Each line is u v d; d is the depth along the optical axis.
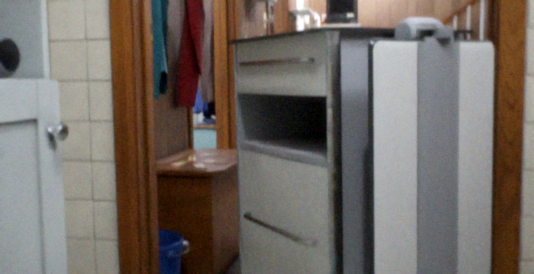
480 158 1.217
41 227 1.037
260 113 1.525
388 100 1.073
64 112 1.535
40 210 1.034
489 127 1.224
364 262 1.206
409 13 6.644
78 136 1.533
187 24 2.419
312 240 1.225
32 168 1.013
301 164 1.241
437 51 1.105
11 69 0.990
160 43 1.795
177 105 2.439
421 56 1.097
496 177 1.312
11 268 0.957
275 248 1.371
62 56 1.521
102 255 1.553
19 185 0.977
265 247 1.415
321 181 1.178
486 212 1.240
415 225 1.134
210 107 4.083
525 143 1.298
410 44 1.091
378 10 6.714
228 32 3.438
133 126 1.490
